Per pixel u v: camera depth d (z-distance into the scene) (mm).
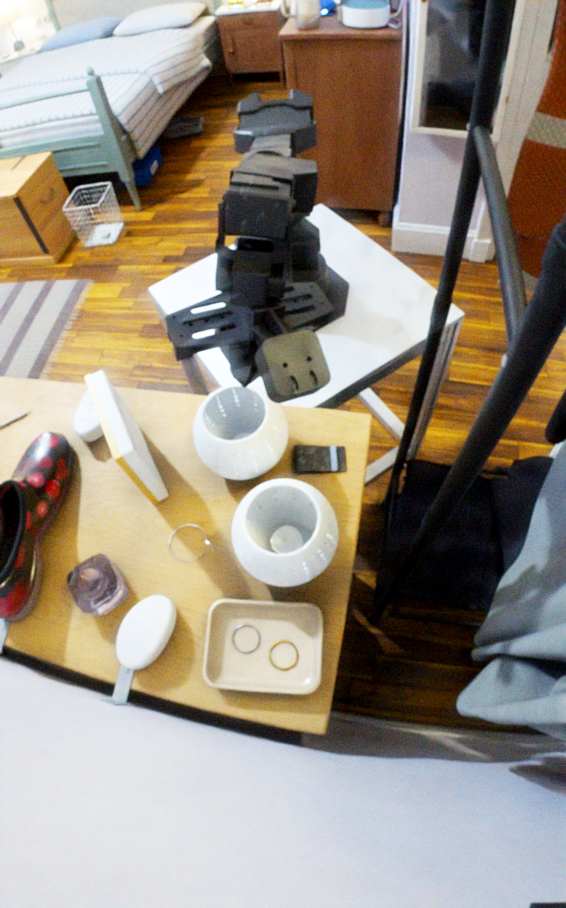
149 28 2605
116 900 94
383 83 1456
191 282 1008
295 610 524
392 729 989
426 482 1122
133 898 97
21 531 545
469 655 1169
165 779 233
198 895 108
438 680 1151
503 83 1151
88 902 89
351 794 282
